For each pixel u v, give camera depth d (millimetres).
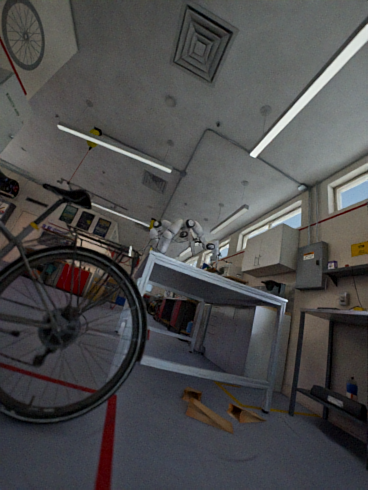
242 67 1722
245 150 2562
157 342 2948
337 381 1495
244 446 845
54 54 1785
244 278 3605
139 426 792
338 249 1955
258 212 3714
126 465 567
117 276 875
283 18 1315
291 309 2285
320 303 1941
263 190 3138
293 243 2545
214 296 2537
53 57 1790
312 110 1812
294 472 733
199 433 865
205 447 770
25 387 782
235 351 2164
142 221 5058
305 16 1260
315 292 2050
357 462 905
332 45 1339
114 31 1795
